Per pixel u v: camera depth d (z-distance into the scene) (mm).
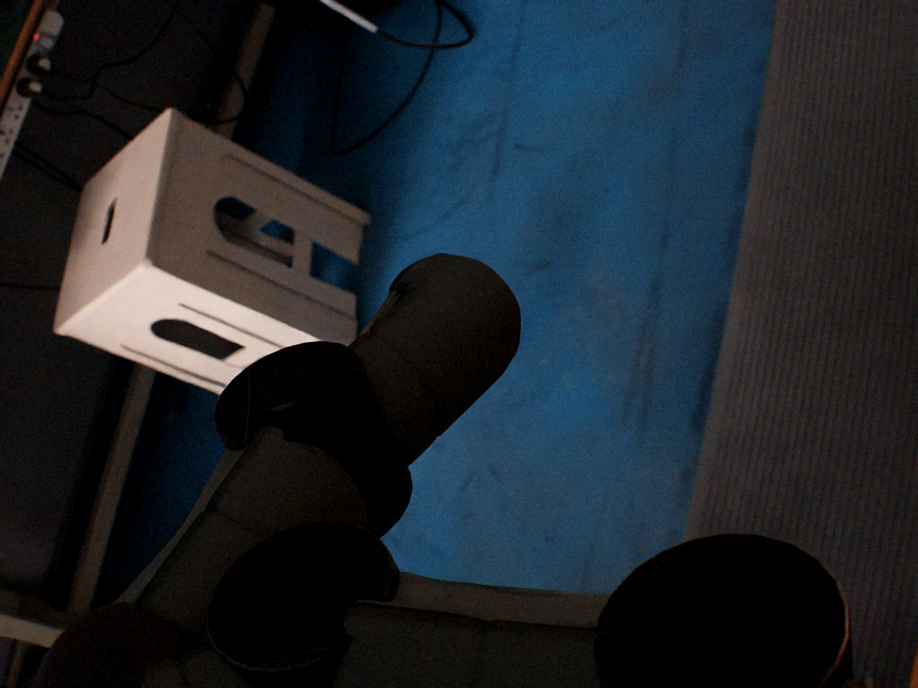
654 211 1577
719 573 77
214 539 97
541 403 1609
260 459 104
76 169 2678
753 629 72
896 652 1084
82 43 2690
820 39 1448
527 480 1575
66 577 2552
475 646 79
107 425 2653
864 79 1372
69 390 2651
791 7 1507
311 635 85
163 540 2264
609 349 1549
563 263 1678
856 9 1416
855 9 1419
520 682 76
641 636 75
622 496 1440
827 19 1449
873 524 1161
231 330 1886
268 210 1929
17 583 2535
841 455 1222
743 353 1373
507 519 1576
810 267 1341
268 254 2219
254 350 1948
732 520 1300
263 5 2560
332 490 105
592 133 1732
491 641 79
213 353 2111
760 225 1423
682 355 1450
